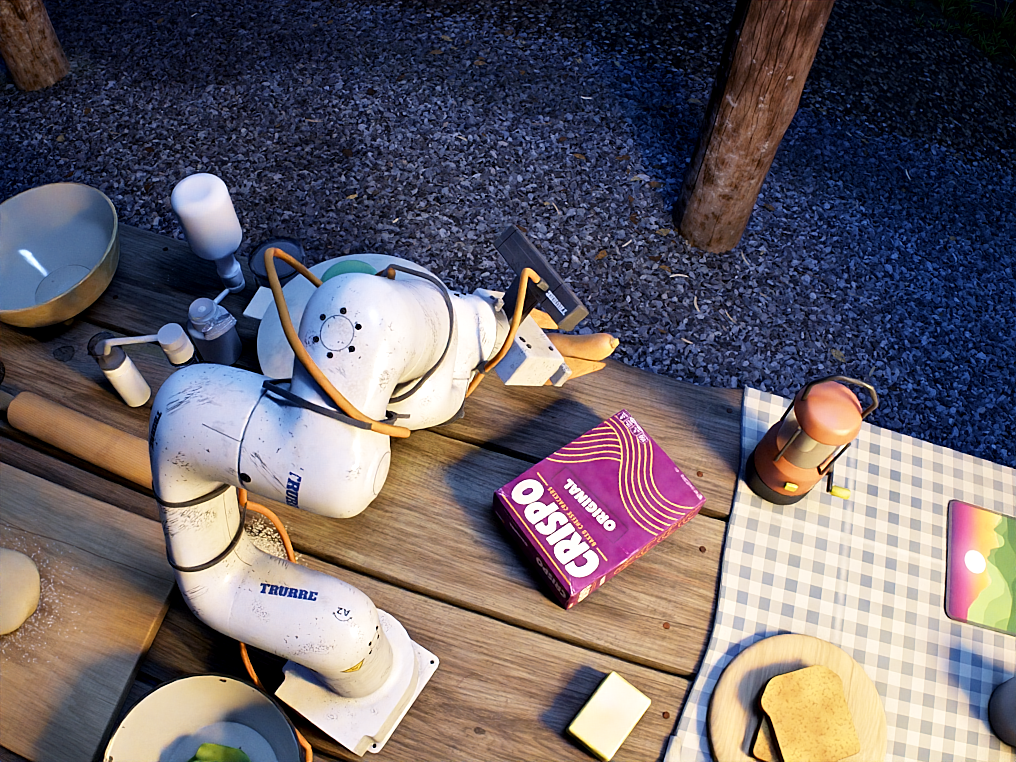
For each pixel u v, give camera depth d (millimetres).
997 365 2059
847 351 2030
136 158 2329
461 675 833
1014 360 2043
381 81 2567
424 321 512
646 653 854
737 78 1714
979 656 854
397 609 870
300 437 459
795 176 2409
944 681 837
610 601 886
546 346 785
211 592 585
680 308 2085
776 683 794
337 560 903
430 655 839
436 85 2587
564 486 896
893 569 914
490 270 2118
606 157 2397
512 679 833
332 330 453
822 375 1985
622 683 806
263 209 2219
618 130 2478
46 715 760
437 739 795
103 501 922
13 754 751
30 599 804
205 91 2521
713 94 1838
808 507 957
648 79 2646
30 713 759
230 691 755
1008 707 774
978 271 2226
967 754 790
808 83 2696
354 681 663
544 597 885
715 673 841
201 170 2306
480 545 917
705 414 1028
